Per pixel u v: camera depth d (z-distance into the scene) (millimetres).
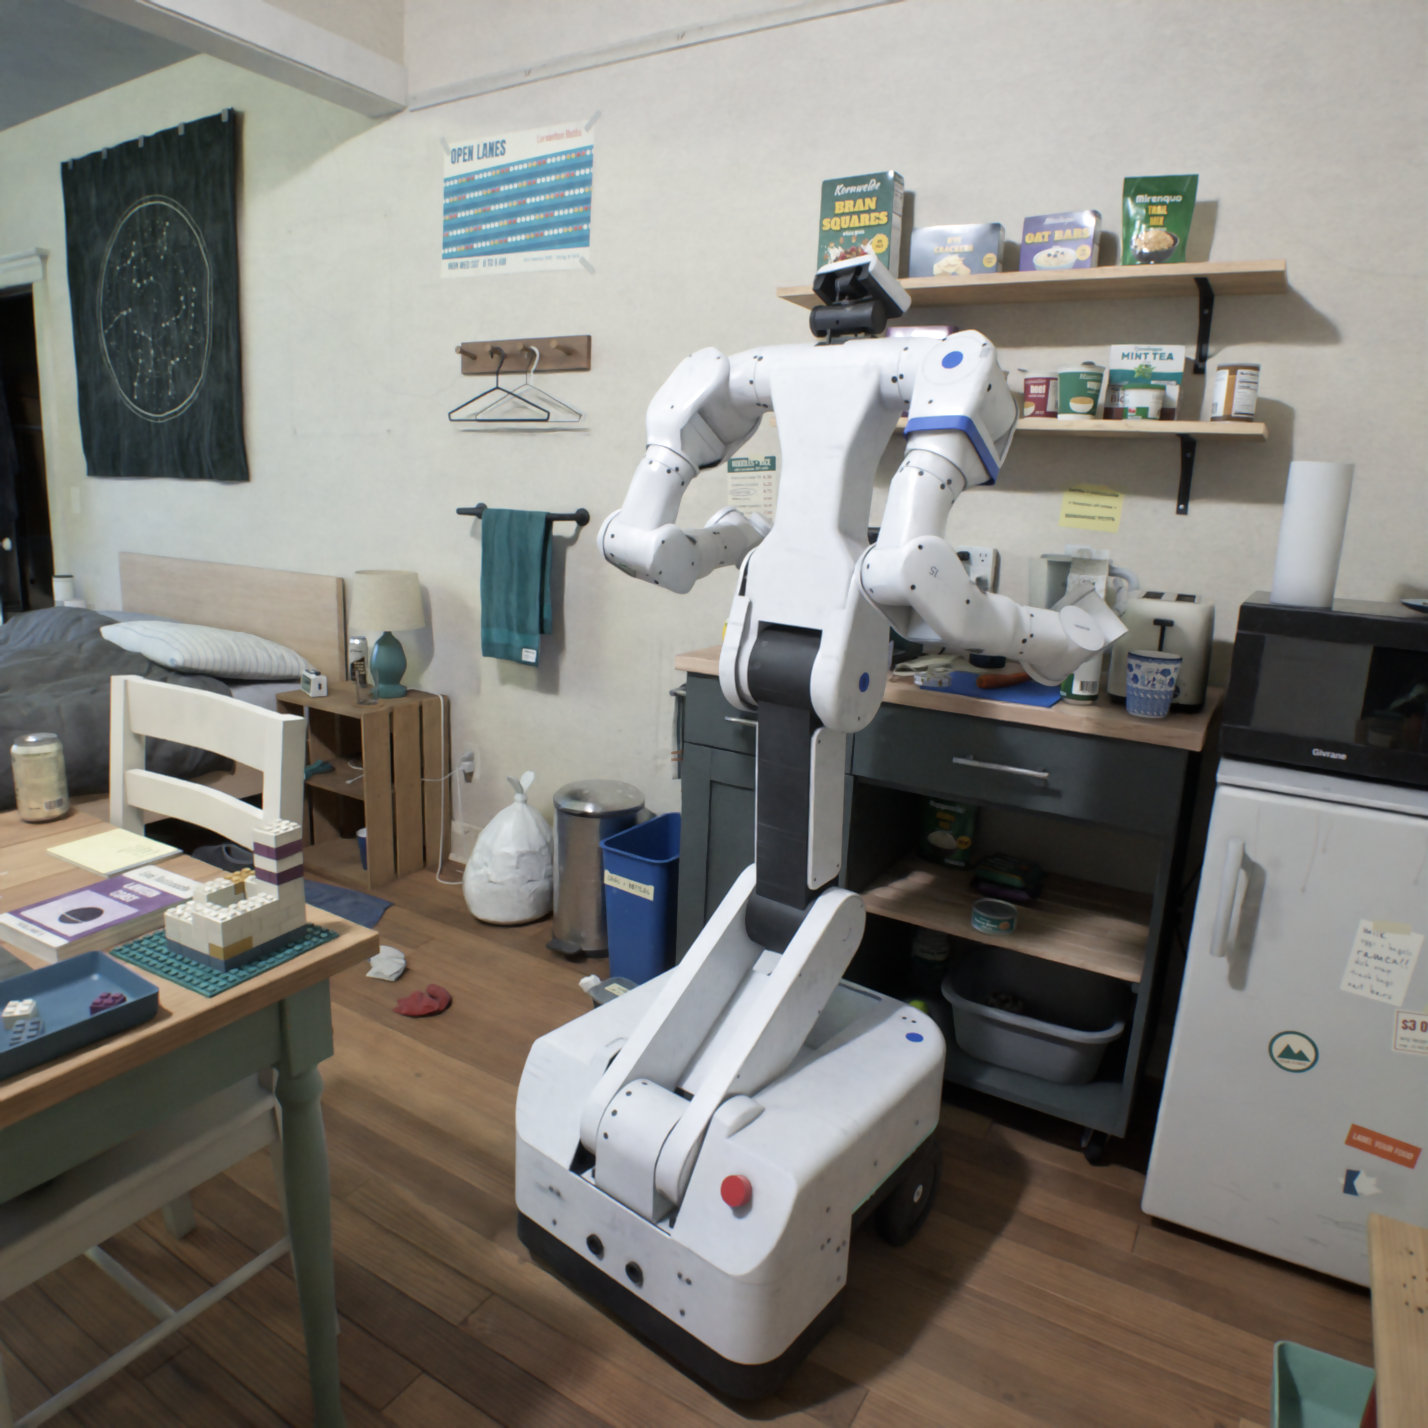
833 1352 1432
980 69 2042
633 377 2626
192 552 3828
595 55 2502
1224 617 1981
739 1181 1279
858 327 1451
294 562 3502
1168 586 2027
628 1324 1469
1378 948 1433
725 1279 1270
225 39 2406
